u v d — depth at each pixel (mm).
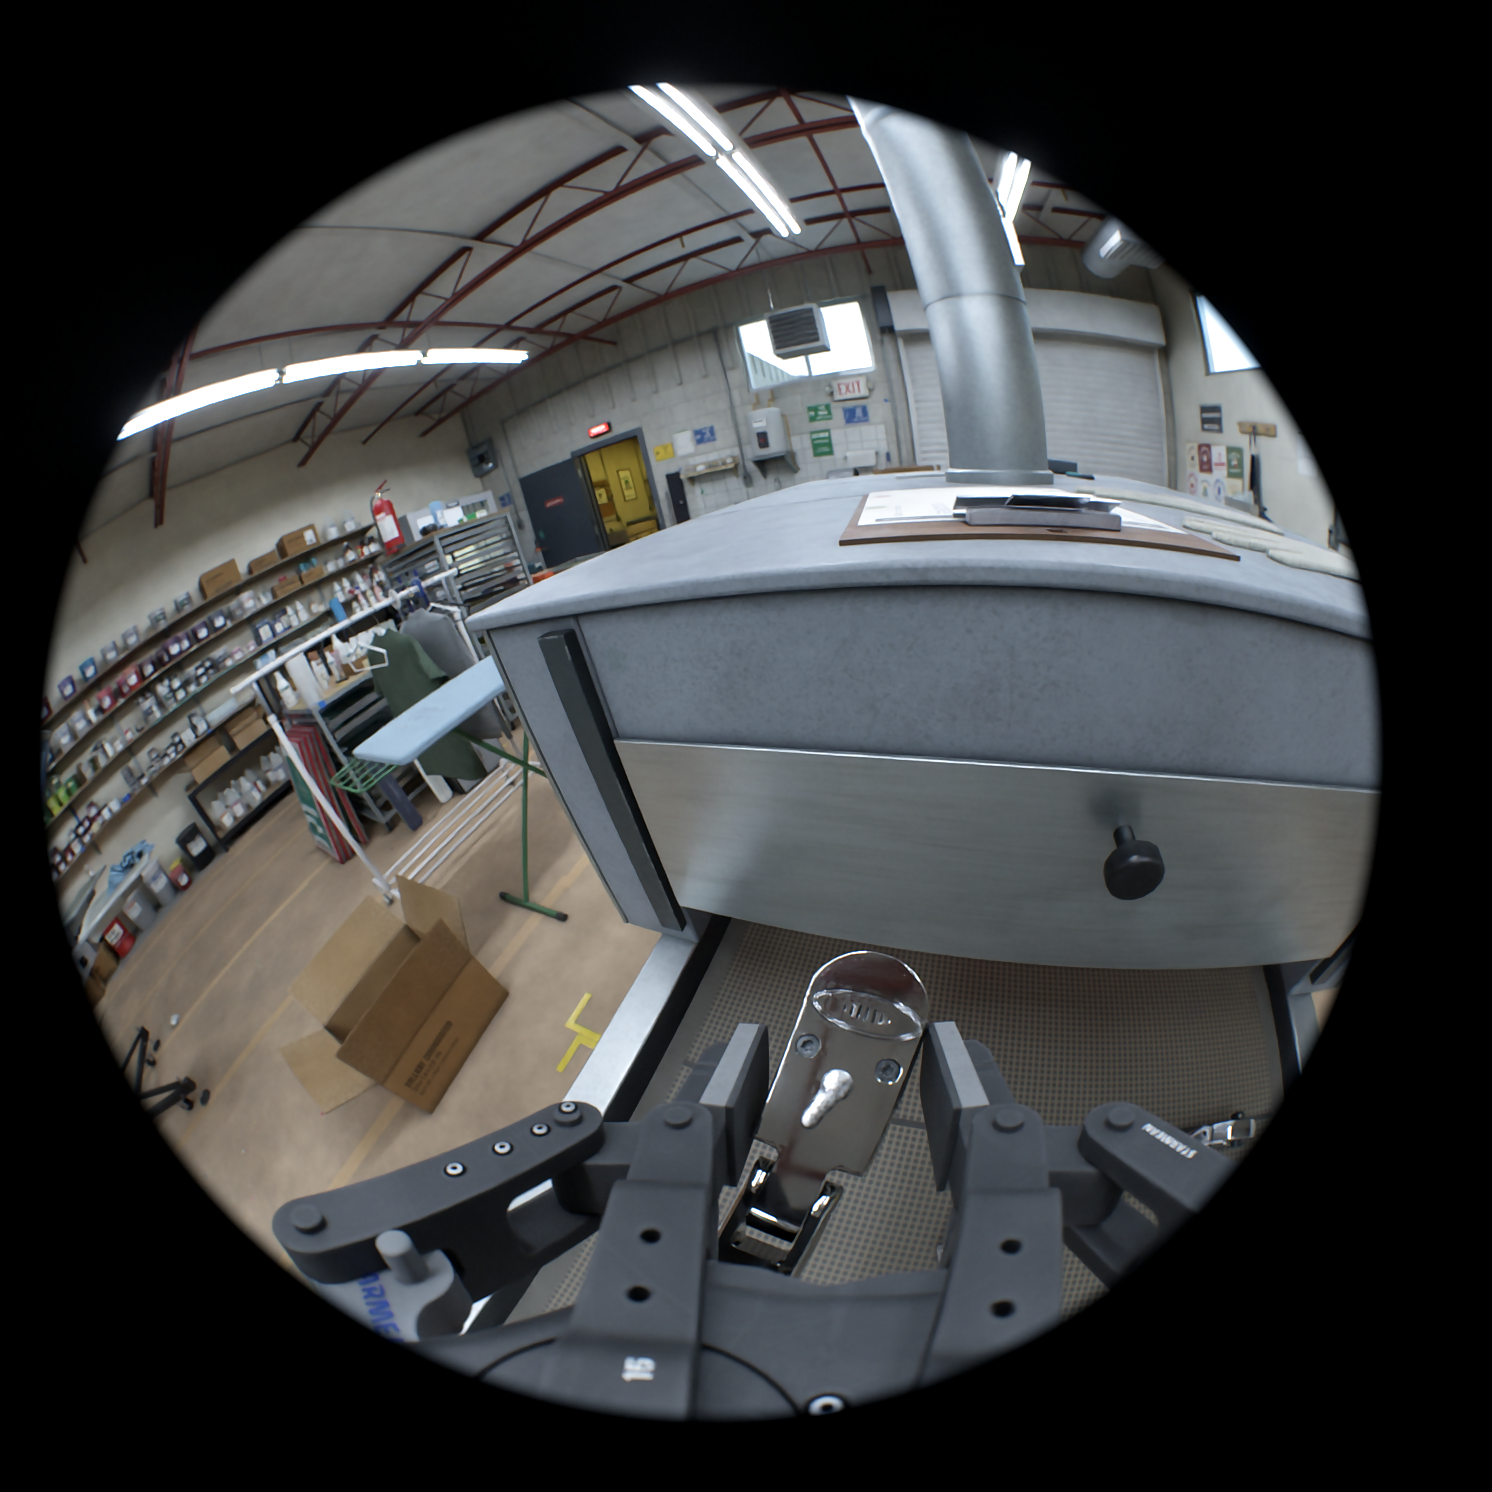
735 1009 396
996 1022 317
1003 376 394
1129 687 159
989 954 284
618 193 1229
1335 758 99
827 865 296
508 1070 1134
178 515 2124
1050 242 1396
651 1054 382
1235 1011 206
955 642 189
